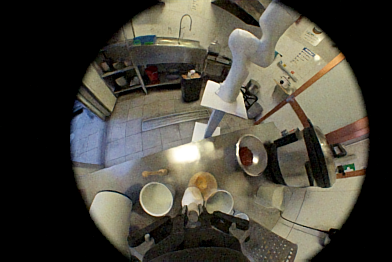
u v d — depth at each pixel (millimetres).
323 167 127
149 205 111
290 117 1006
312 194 242
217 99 459
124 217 60
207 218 67
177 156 222
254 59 238
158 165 189
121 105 762
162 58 652
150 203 118
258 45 176
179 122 1099
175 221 55
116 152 572
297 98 811
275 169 312
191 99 1286
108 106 562
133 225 85
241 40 168
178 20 412
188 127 1125
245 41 168
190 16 369
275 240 103
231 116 1558
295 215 212
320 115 588
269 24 85
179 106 1202
